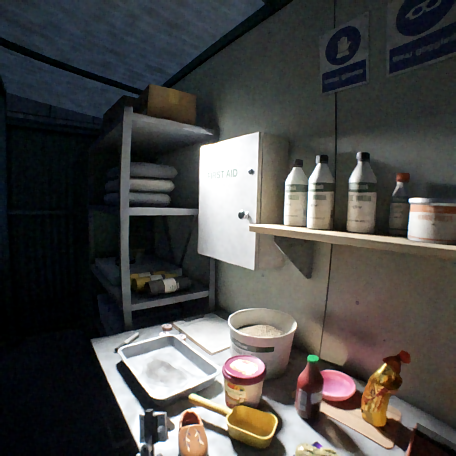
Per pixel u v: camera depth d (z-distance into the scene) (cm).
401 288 63.4
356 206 60.1
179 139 131.3
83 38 129.2
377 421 52.6
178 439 47.8
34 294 225.8
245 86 109.5
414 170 60.2
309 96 84.3
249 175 87.7
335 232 62.1
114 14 111.1
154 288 113.2
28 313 222.8
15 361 189.8
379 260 68.4
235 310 119.7
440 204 43.4
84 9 109.2
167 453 46.8
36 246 225.4
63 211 234.2
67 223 242.0
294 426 54.6
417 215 47.4
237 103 114.2
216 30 116.4
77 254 236.0
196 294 124.1
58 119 246.4
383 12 62.9
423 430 52.0
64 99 211.8
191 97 118.4
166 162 173.2
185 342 86.1
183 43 129.2
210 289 128.6
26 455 118.8
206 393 66.3
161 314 144.4
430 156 56.9
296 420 56.5
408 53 58.7
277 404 62.3
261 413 54.5
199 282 143.9
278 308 98.9
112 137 125.0
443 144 54.5
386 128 65.1
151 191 126.3
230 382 58.6
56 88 189.9
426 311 58.3
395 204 59.4
